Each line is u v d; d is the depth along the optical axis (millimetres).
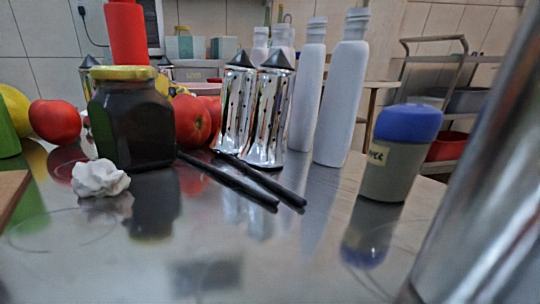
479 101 2104
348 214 240
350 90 296
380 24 2012
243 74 326
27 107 440
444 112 2201
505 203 106
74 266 179
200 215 238
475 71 2372
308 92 359
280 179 310
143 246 198
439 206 145
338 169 338
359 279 168
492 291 118
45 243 201
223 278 169
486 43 2326
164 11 1741
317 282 166
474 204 117
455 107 2119
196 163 347
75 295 157
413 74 2329
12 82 1762
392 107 227
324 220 231
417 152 229
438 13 2112
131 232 214
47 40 1691
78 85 1848
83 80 428
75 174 249
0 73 1725
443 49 2271
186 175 321
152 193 278
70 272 174
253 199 265
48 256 188
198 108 375
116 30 412
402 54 2218
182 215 238
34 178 311
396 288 162
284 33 389
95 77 277
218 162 361
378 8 1953
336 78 301
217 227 221
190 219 232
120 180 267
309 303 152
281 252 192
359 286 163
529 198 99
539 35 92
